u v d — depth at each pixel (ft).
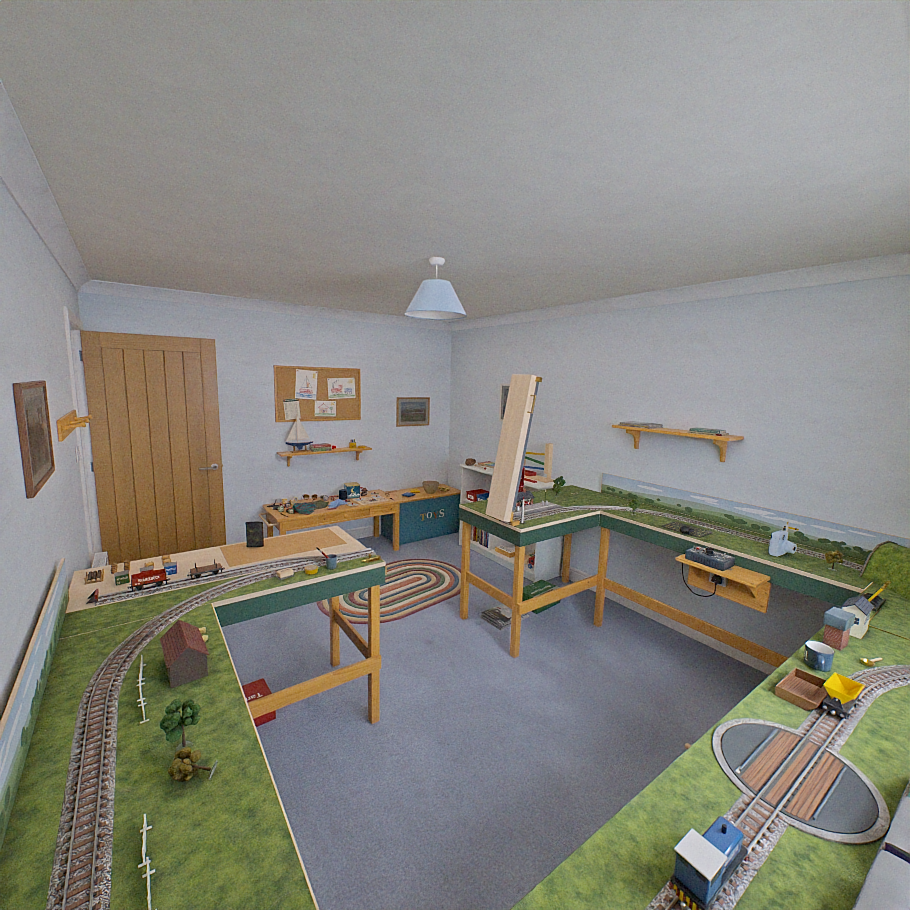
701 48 2.781
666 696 8.141
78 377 10.483
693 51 2.808
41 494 5.008
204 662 4.174
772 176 4.435
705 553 7.825
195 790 3.048
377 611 7.050
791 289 8.136
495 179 4.668
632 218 5.658
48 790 3.019
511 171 4.480
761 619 8.908
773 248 6.714
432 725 7.308
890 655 4.829
